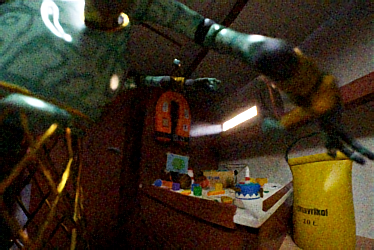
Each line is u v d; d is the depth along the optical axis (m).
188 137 1.046
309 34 0.602
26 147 1.493
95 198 0.911
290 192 0.444
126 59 0.265
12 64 0.098
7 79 0.096
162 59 1.316
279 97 0.739
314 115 0.123
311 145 0.523
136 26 0.927
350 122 0.347
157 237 0.513
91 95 0.199
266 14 0.570
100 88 0.213
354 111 0.333
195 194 0.516
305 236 0.243
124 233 0.945
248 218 0.232
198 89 0.454
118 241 0.948
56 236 0.631
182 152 1.072
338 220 0.192
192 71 1.165
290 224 0.394
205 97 1.595
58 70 0.144
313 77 0.102
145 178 0.834
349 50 0.363
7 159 0.133
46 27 0.121
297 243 0.265
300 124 0.579
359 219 0.219
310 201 0.270
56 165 0.794
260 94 0.964
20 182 1.309
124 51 0.245
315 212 0.243
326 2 0.386
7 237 0.116
